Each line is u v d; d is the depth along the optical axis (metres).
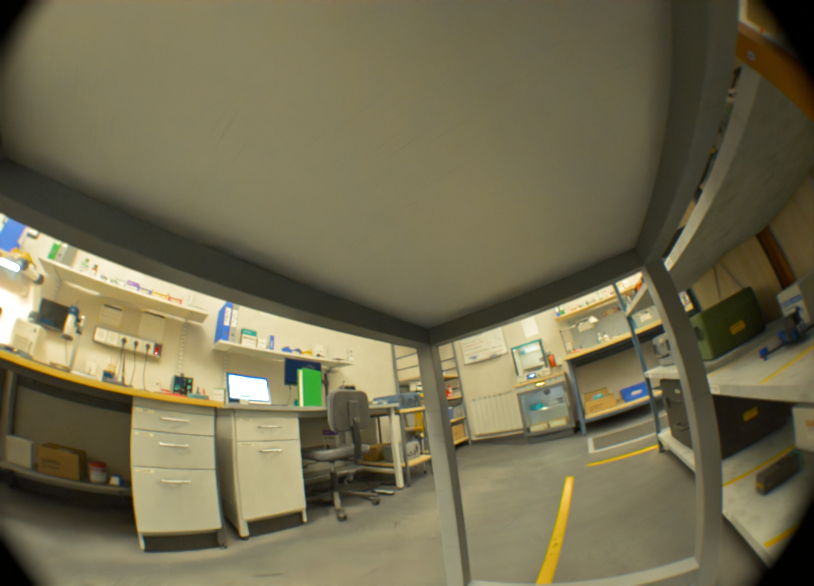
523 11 0.091
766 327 0.331
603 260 0.406
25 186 0.071
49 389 0.562
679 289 0.984
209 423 0.934
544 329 3.239
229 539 0.765
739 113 0.094
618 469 0.970
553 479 1.243
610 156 0.193
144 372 1.203
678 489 0.476
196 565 0.474
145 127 0.116
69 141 0.086
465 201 0.251
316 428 2.143
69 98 0.061
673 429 0.768
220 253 0.266
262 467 1.075
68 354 0.780
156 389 1.231
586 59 0.112
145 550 0.411
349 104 0.150
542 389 2.541
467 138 0.184
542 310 0.484
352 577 0.600
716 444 0.171
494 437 3.189
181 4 0.058
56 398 0.620
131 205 0.171
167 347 1.404
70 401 0.698
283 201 0.221
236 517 0.890
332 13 0.093
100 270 1.105
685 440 0.619
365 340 3.157
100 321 1.035
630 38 0.086
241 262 0.287
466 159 0.203
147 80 0.088
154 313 1.395
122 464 0.823
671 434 0.793
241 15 0.079
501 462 2.029
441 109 0.160
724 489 0.217
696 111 0.093
